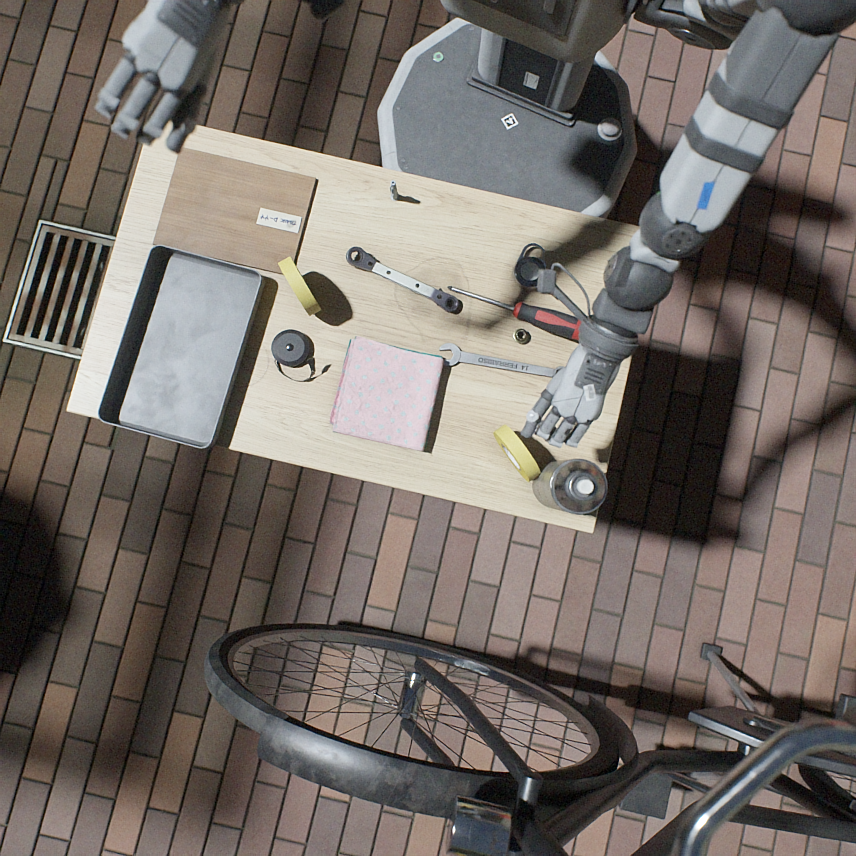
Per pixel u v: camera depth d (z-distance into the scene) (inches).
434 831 61.05
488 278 40.37
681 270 65.63
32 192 65.60
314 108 66.62
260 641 52.45
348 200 40.69
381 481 39.30
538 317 39.11
